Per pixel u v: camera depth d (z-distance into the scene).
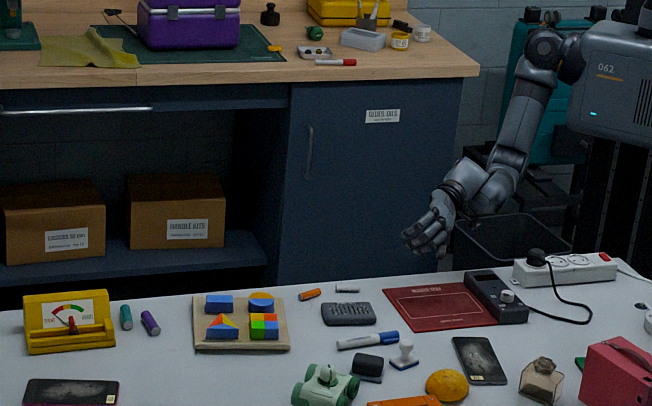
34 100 3.213
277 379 2.042
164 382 2.005
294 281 3.699
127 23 3.664
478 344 2.193
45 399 1.919
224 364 2.072
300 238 3.642
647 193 2.916
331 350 2.145
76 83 3.195
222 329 2.118
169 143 4.033
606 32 2.673
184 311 2.229
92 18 3.680
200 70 3.305
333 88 3.469
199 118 4.031
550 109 3.962
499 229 3.805
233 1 3.424
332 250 3.698
